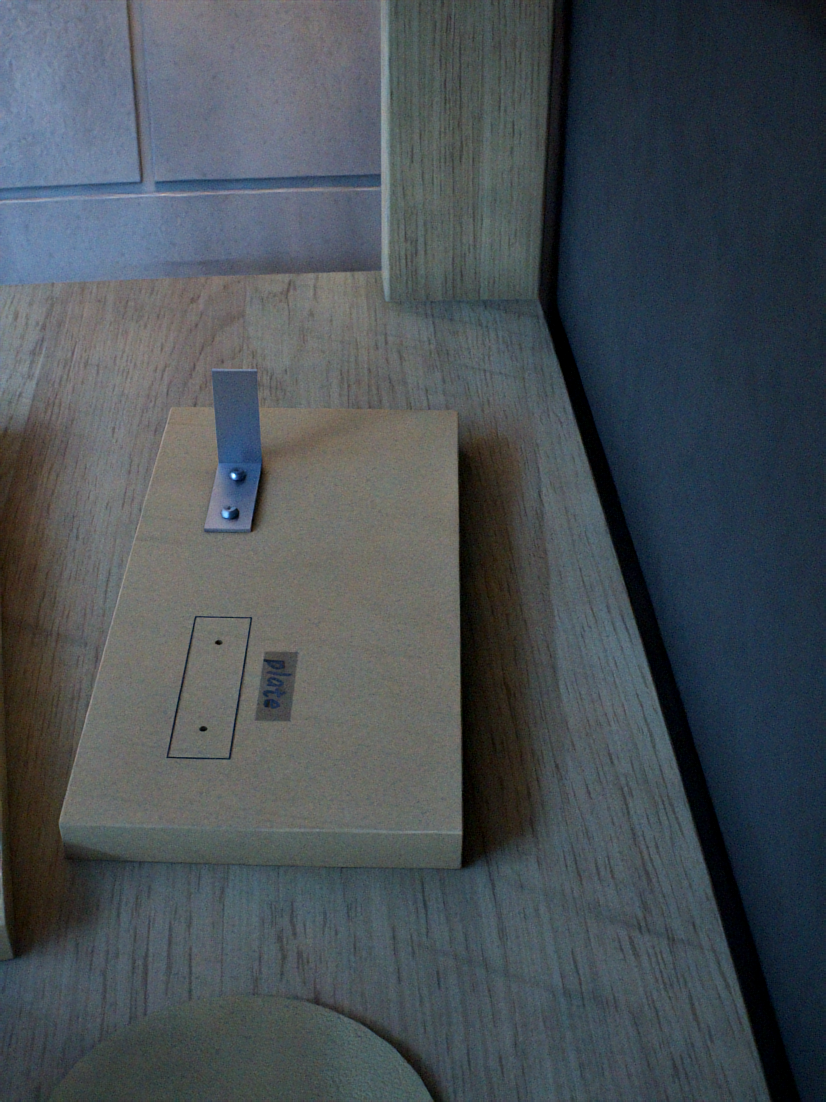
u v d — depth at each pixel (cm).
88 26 109.4
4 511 70.9
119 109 113.4
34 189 117.0
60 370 81.5
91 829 52.6
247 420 69.1
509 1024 48.2
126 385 80.3
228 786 54.0
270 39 111.2
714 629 56.2
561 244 86.9
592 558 68.4
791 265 45.2
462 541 69.3
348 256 122.3
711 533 56.2
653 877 53.3
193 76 112.4
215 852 53.1
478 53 79.8
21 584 66.4
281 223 120.1
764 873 50.4
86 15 108.9
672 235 60.2
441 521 67.2
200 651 60.0
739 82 49.5
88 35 109.8
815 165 42.4
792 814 47.1
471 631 64.2
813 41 41.8
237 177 117.5
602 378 76.4
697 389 57.4
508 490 72.7
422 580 63.8
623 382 71.2
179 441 72.3
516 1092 46.1
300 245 121.4
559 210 87.1
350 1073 46.3
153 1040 47.1
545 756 58.2
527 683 61.6
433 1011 48.6
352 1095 45.7
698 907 52.2
